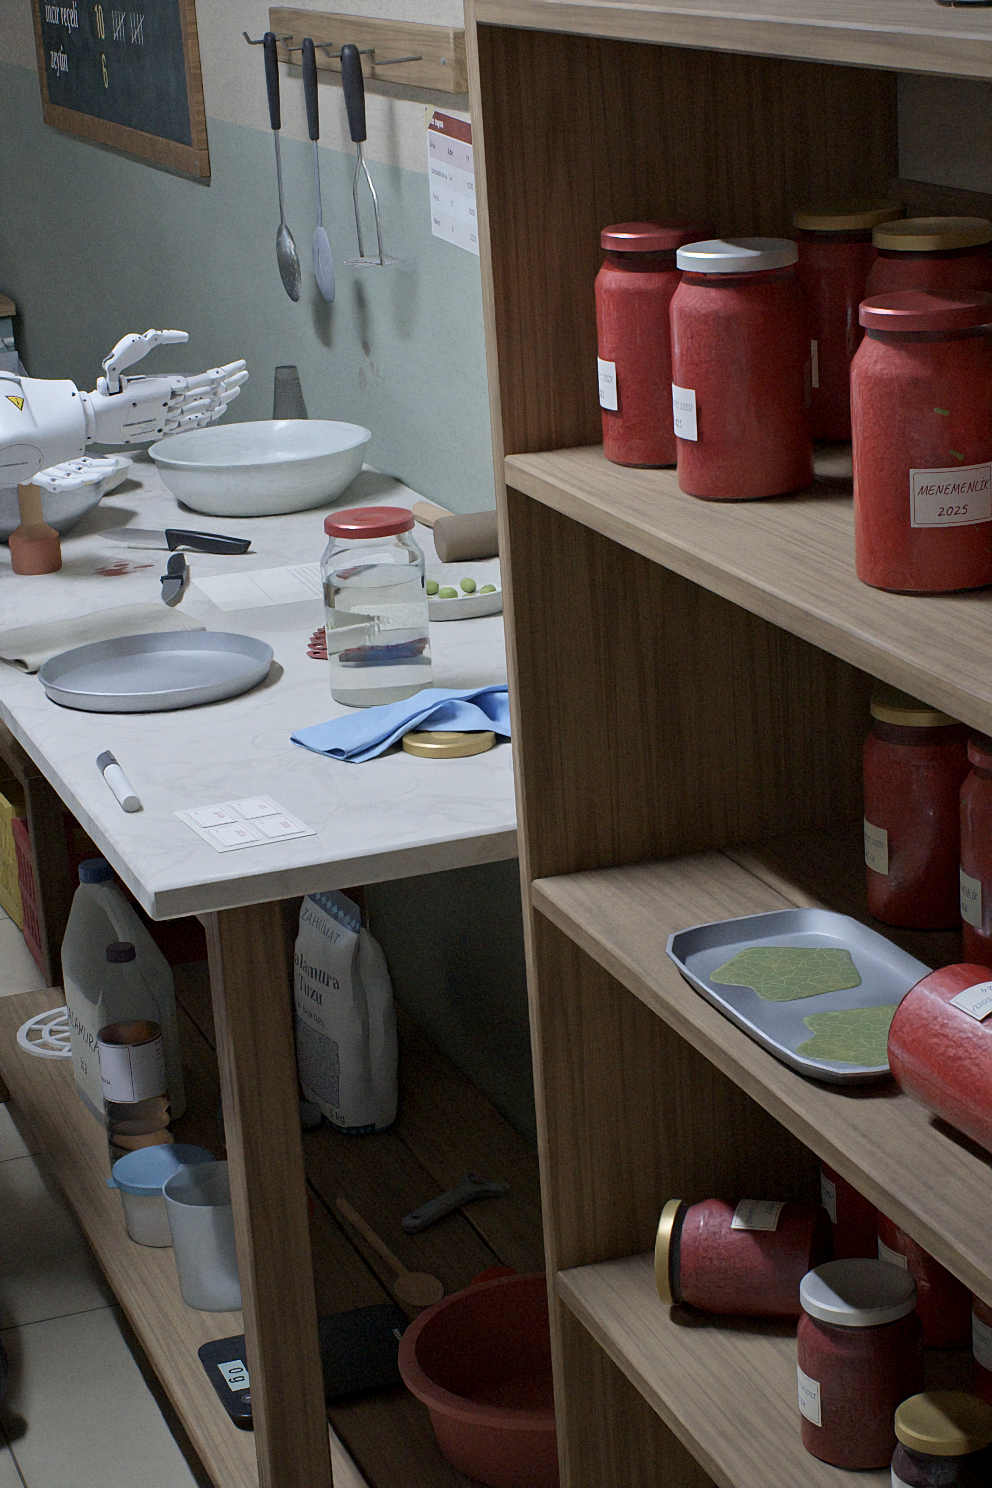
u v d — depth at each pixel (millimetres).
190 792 2632
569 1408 2590
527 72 2275
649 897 2389
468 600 3135
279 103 3936
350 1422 3007
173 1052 3720
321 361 4125
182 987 4182
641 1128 2544
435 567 3281
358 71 3587
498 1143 3619
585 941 2339
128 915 3747
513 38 2265
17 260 6203
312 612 3217
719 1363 2379
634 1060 2524
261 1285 2553
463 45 3337
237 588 3339
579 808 2447
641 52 2301
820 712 2499
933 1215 1822
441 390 3636
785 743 2496
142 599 3322
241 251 4446
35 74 5713
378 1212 3459
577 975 2486
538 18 2122
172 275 4895
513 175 2292
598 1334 2464
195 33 4484
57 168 5655
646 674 2437
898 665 1733
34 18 5555
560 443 2361
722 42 1831
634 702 2440
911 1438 2068
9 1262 3759
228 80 4362
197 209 4663
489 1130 3657
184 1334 3207
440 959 4029
